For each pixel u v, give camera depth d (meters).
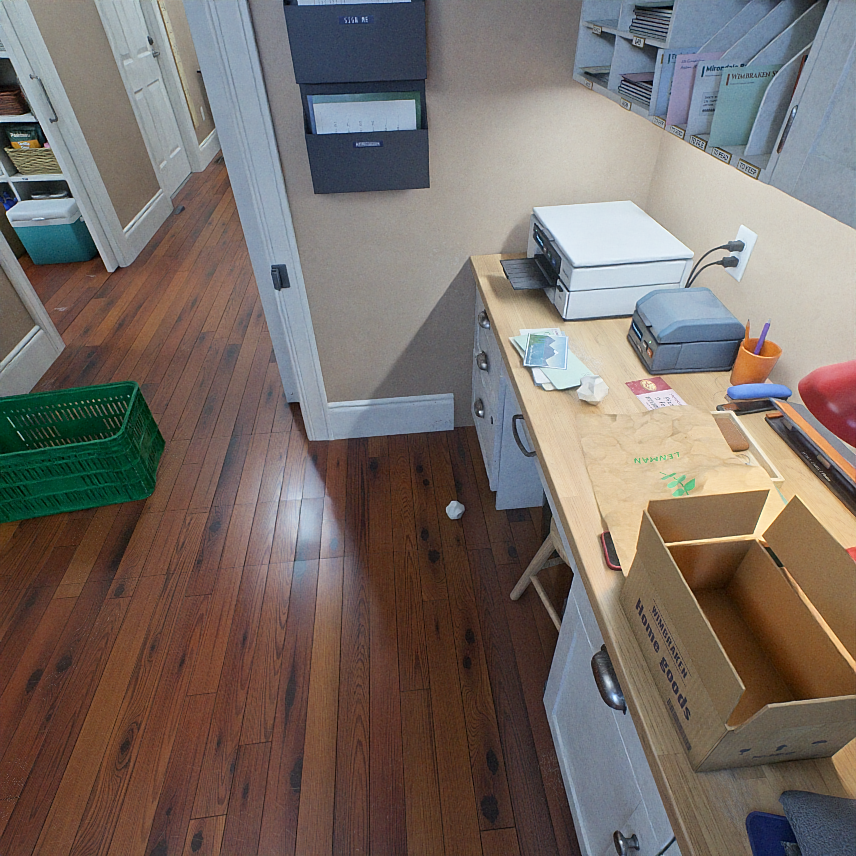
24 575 1.793
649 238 1.448
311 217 1.688
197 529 1.918
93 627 1.644
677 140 1.554
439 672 1.509
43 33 2.994
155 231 4.107
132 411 1.980
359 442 2.247
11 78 3.604
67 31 3.228
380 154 1.532
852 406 0.627
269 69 1.437
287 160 1.579
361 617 1.642
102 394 2.095
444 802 1.280
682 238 1.562
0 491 1.890
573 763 1.148
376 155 1.532
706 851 0.596
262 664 1.540
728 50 0.894
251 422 2.365
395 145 1.520
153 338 2.927
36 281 3.492
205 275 3.519
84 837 1.255
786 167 0.745
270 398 2.494
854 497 0.956
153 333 2.968
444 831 1.239
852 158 0.653
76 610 1.689
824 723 0.568
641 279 1.398
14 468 1.842
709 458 1.003
